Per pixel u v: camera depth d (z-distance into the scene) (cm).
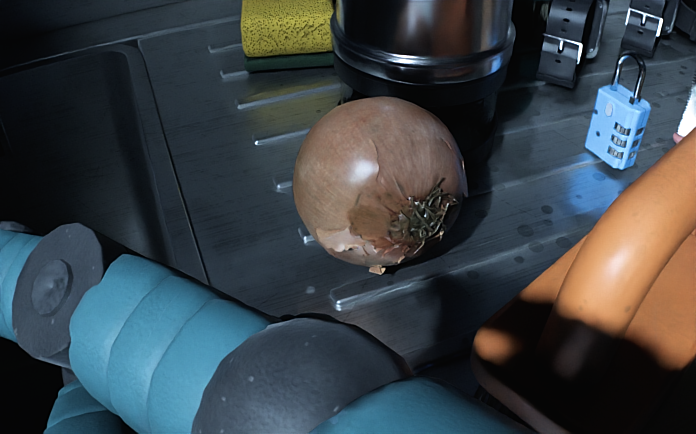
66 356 5.6
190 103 40.7
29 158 49.4
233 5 52.1
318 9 41.6
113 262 5.7
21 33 48.6
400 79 29.7
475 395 22.8
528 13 48.4
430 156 24.8
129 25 49.7
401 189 24.3
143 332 5.0
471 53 29.3
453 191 25.8
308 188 25.4
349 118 25.0
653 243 16.9
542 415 19.2
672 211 17.3
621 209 17.6
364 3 28.4
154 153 36.1
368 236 24.9
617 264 17.0
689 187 18.0
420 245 26.0
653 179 18.2
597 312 17.5
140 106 40.0
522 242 30.6
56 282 5.8
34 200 51.9
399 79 29.7
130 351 5.0
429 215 24.9
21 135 47.9
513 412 20.4
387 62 29.2
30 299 5.9
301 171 25.7
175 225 31.4
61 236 6.0
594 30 42.4
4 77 44.4
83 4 49.5
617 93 33.6
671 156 19.3
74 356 5.4
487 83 30.9
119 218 56.7
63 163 51.1
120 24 50.0
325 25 41.4
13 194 50.7
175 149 36.9
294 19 41.0
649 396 19.1
